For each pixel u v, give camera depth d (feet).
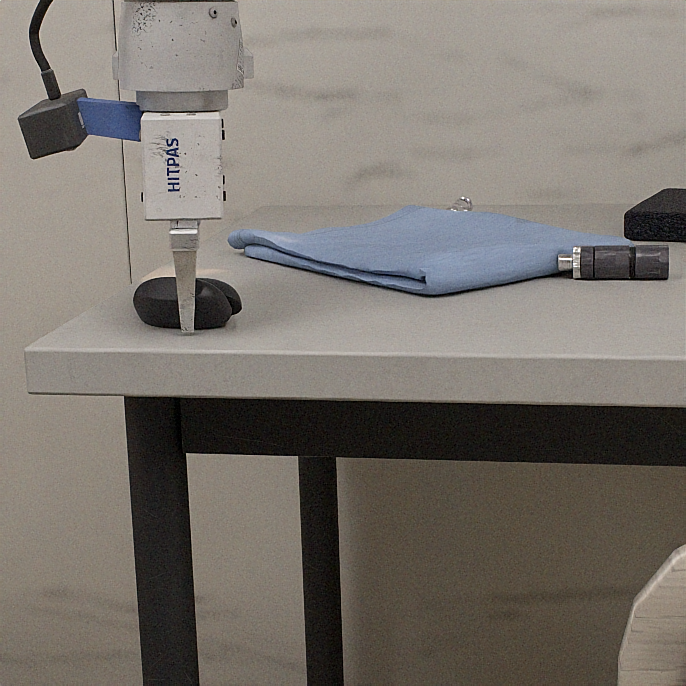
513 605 5.061
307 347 2.841
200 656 5.325
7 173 5.042
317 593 4.793
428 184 4.787
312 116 4.806
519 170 4.724
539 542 4.993
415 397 2.793
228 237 3.878
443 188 4.781
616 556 4.955
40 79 4.945
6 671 5.486
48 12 4.888
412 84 4.724
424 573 5.094
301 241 3.693
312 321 3.067
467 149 4.739
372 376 2.800
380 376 2.797
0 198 5.067
